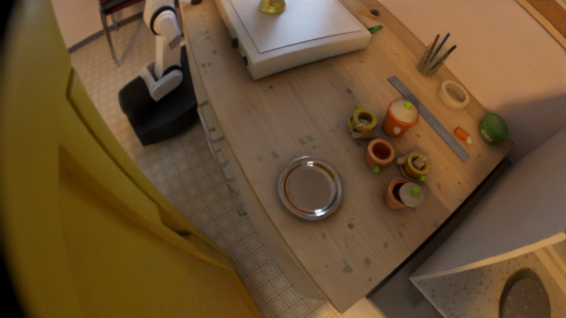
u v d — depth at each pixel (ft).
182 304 0.765
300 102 1.837
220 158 2.972
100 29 3.028
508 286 1.951
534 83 2.337
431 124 2.293
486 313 1.739
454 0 2.500
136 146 3.062
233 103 1.580
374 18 2.817
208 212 3.347
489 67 2.597
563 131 2.045
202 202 3.366
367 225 1.595
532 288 1.926
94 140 0.421
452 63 2.878
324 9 2.209
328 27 2.088
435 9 2.698
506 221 1.333
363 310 2.059
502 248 1.059
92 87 2.750
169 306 0.625
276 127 1.652
